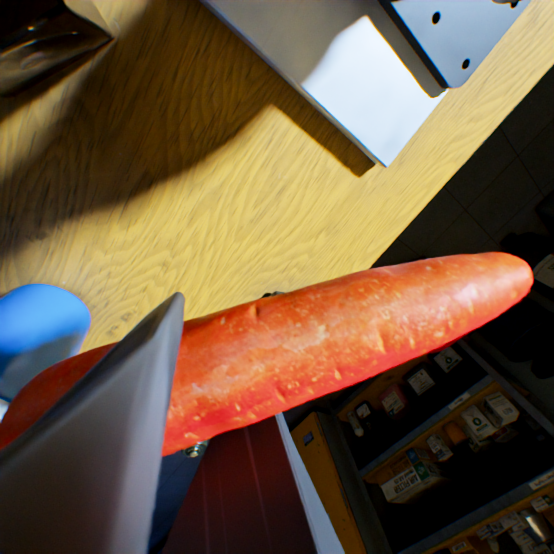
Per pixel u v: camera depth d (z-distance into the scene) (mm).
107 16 168
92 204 222
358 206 274
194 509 81
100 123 195
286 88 207
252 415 71
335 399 2108
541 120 1218
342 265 310
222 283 289
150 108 196
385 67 198
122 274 260
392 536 1565
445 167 271
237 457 84
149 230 243
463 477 1586
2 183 202
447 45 190
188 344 74
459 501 1560
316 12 173
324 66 190
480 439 1452
